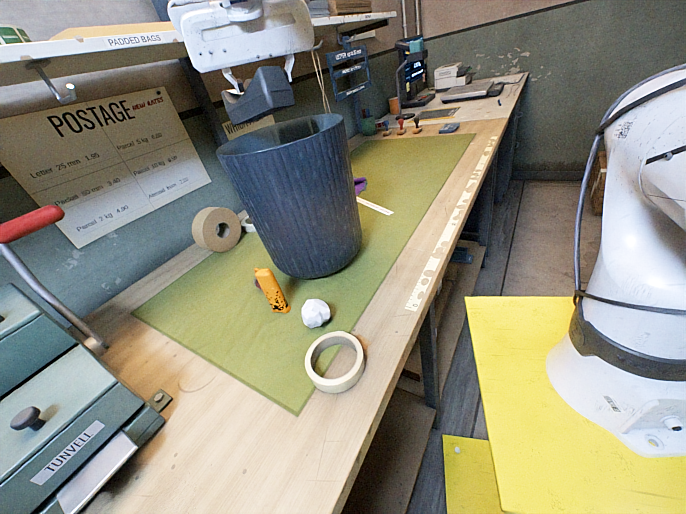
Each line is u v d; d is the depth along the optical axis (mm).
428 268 598
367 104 1799
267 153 443
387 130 1528
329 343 483
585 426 369
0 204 604
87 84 691
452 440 1084
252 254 804
